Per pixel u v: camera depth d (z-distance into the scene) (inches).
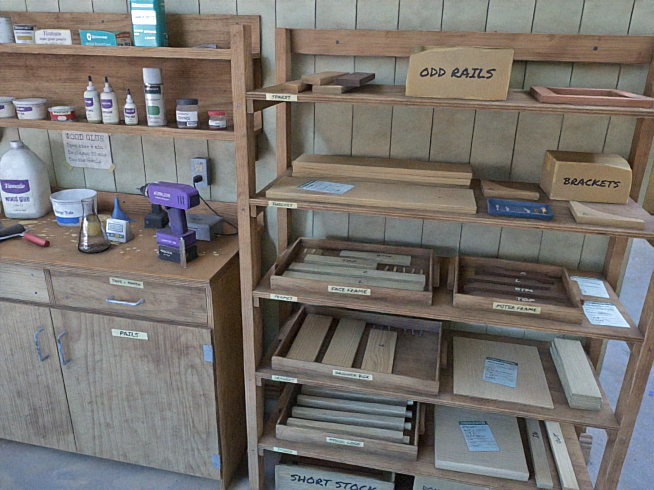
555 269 69.71
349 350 72.73
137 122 76.13
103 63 77.85
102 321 69.43
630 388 58.80
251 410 71.39
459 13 66.09
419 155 73.32
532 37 63.92
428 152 72.92
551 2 63.55
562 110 50.21
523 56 64.85
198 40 73.67
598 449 87.44
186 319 67.34
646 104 50.23
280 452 78.81
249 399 70.79
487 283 65.87
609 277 70.00
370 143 74.21
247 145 58.26
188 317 67.16
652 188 204.38
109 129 72.80
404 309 61.20
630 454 86.53
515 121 69.12
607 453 63.71
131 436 75.84
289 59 70.50
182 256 65.31
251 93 56.00
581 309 58.38
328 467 80.71
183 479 79.60
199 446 73.69
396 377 65.70
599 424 61.07
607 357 113.27
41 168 82.17
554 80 66.46
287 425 73.42
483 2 65.10
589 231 53.63
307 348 72.97
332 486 76.00
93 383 73.74
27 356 74.61
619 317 60.42
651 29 62.38
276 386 92.59
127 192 85.36
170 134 71.13
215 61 74.21
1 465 81.39
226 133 69.39
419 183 66.61
